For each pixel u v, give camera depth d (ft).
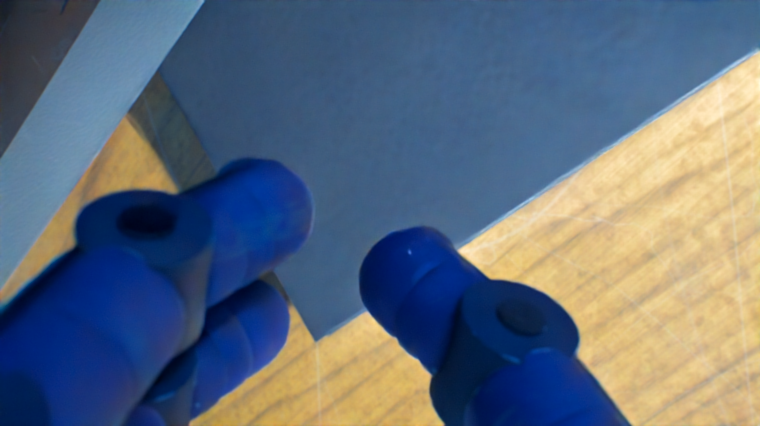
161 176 0.991
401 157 0.786
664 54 0.658
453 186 0.763
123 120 1.012
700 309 0.699
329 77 0.817
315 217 0.844
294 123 0.844
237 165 0.240
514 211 0.766
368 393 0.877
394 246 0.256
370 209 0.810
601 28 0.680
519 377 0.214
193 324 0.203
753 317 0.680
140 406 0.207
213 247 0.201
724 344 0.693
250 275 0.218
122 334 0.165
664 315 0.714
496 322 0.229
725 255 0.685
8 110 0.552
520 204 0.733
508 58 0.723
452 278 0.244
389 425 0.868
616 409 0.212
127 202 0.199
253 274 0.219
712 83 0.675
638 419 0.736
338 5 0.803
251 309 0.250
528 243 0.769
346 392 0.891
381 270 0.253
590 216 0.737
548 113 0.710
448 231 0.770
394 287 0.249
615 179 0.722
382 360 0.863
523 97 0.720
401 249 0.254
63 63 0.556
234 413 0.974
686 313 0.705
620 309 0.733
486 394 0.217
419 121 0.773
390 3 0.774
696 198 0.691
